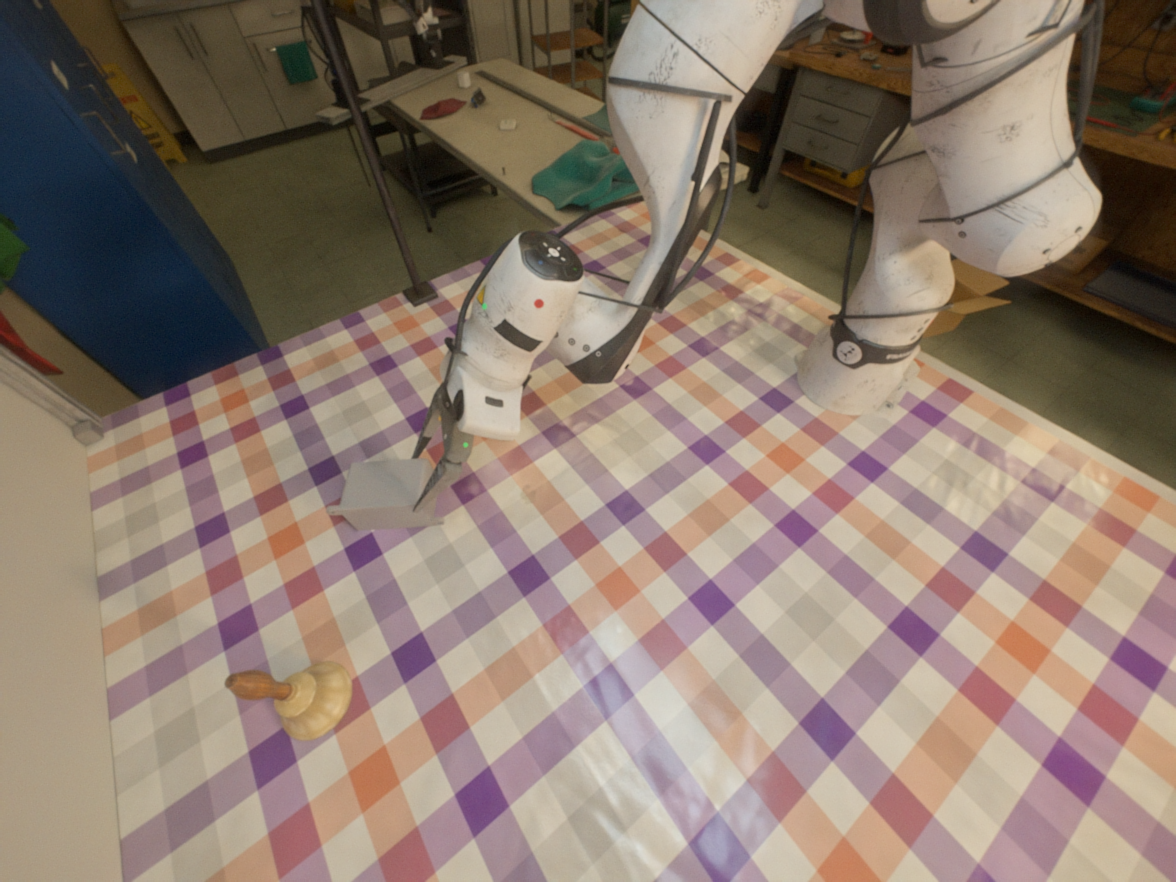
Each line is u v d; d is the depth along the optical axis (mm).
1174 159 1499
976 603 573
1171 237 2026
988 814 454
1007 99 396
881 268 607
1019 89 389
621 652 555
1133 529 623
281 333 2321
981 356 2037
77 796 453
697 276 1006
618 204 498
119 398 1690
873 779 473
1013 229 456
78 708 506
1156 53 1820
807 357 794
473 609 593
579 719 515
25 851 390
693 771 483
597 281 1009
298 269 2665
